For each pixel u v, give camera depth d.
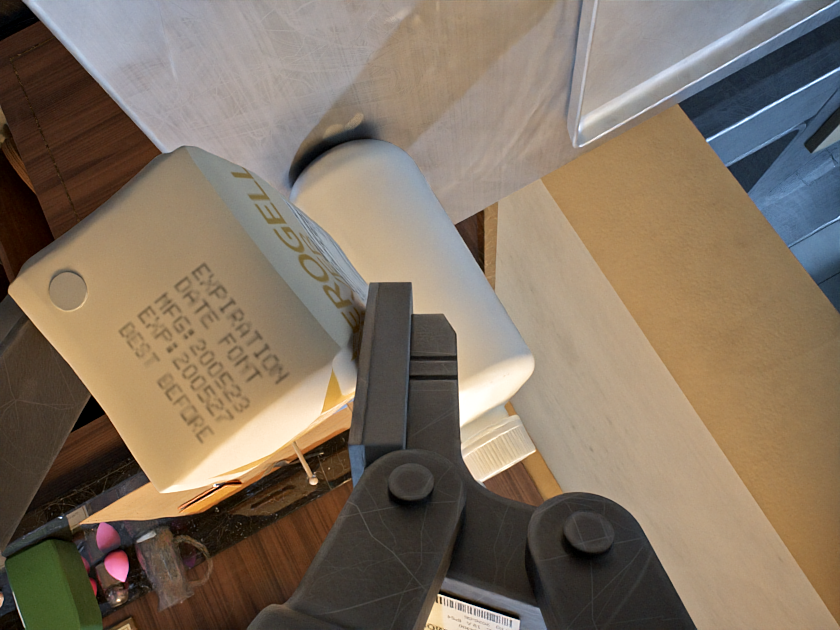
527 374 0.315
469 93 0.363
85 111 1.151
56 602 0.971
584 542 0.069
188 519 1.405
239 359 0.098
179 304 0.099
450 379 0.099
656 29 0.395
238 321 0.099
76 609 0.975
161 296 0.099
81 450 0.997
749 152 1.071
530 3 0.321
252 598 1.426
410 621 0.065
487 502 0.081
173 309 0.099
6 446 0.100
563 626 0.064
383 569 0.069
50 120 1.153
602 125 0.453
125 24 0.223
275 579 1.432
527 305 0.808
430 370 0.100
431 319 0.109
